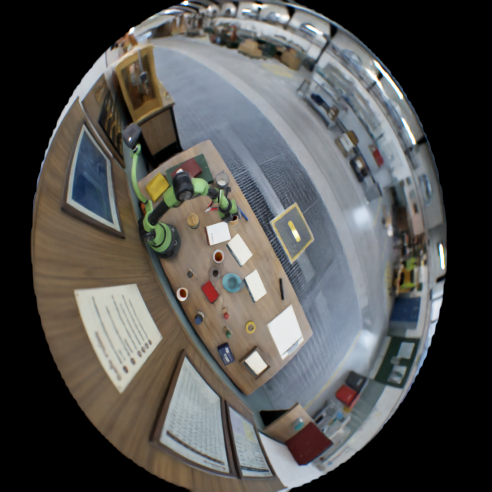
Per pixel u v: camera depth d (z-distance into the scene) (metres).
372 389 1.343
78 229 0.149
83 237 0.166
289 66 3.470
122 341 0.182
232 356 0.667
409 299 1.828
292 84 2.977
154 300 0.436
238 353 0.717
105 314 0.169
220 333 0.717
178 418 0.164
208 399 0.331
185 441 0.113
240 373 0.696
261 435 0.379
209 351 0.731
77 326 0.076
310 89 3.311
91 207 0.216
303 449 0.262
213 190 0.479
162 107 0.945
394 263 2.859
